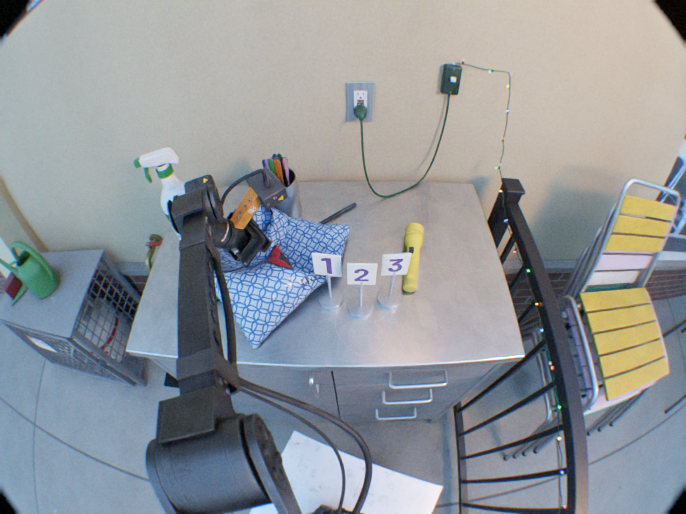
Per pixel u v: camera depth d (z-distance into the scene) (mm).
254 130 827
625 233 736
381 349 617
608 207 986
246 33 601
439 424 1321
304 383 780
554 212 1039
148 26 534
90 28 473
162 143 836
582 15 447
